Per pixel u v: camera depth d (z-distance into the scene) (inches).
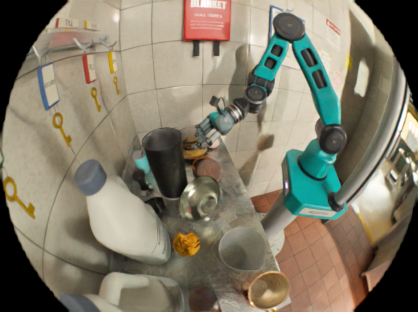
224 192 17.75
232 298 7.99
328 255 31.03
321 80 11.29
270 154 37.55
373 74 21.36
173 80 20.42
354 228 35.67
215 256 11.57
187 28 14.03
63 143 6.08
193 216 14.25
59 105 5.22
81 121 8.39
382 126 5.71
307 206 14.41
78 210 6.75
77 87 7.07
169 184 14.64
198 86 22.09
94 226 4.85
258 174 42.44
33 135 2.91
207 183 15.91
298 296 22.05
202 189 16.15
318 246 35.45
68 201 5.85
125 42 13.77
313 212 14.73
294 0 10.72
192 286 8.99
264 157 37.76
